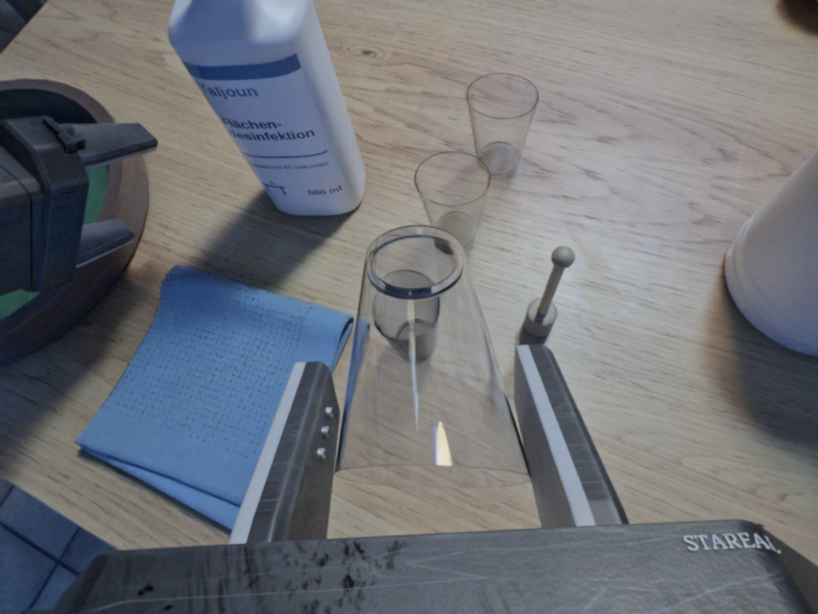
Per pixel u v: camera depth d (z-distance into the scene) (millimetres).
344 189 395
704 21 451
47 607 1049
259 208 440
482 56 471
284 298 385
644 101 428
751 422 325
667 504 314
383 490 340
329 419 127
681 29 451
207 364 381
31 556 1092
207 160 469
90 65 539
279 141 340
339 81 483
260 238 429
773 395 330
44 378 406
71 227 317
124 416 373
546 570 65
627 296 367
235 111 317
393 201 425
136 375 386
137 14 560
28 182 282
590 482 88
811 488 308
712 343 347
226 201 448
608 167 409
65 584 1061
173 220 448
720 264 367
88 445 366
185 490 349
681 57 440
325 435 118
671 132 413
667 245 378
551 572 64
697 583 62
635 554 65
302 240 422
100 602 68
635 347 353
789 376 333
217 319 392
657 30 454
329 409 124
